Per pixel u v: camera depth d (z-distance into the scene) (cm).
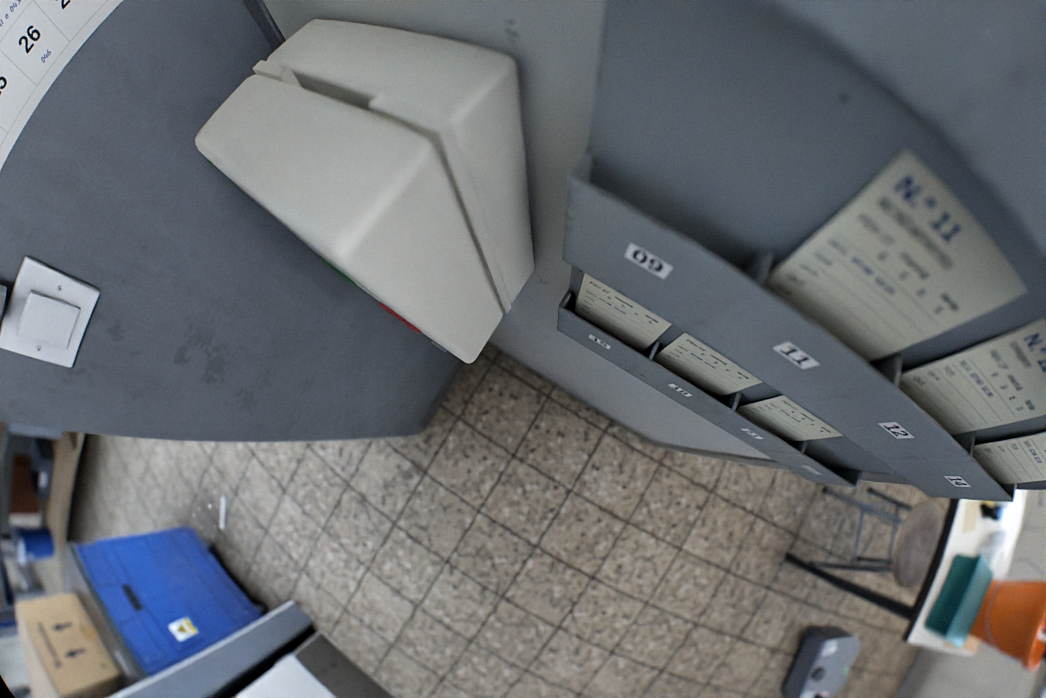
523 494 120.8
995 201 5.4
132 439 117.7
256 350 40.3
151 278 21.7
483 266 24.3
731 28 7.9
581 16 10.9
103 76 9.6
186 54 15.4
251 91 14.1
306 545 111.6
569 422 128.2
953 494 16.0
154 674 32.3
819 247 12.3
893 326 12.2
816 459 36.1
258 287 36.6
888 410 15.1
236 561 105.9
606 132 15.2
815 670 79.7
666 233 15.9
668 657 100.1
